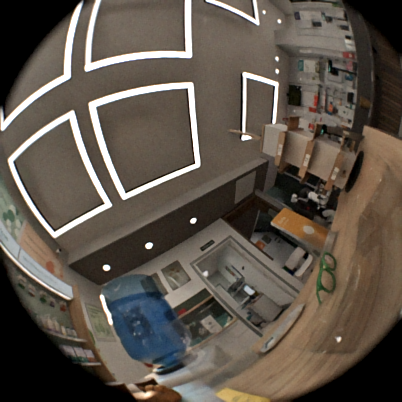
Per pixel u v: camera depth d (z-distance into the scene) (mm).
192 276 2075
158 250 2316
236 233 2836
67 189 1066
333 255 222
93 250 1403
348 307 56
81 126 951
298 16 604
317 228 330
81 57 468
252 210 4389
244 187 3326
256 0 871
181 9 708
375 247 78
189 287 1899
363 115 860
